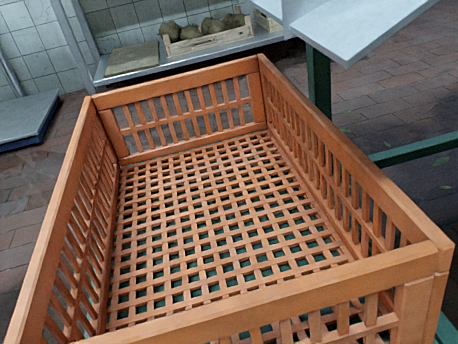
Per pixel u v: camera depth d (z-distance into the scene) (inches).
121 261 20.01
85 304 15.59
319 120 16.76
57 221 14.55
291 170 23.60
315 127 17.43
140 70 76.64
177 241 20.49
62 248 14.93
